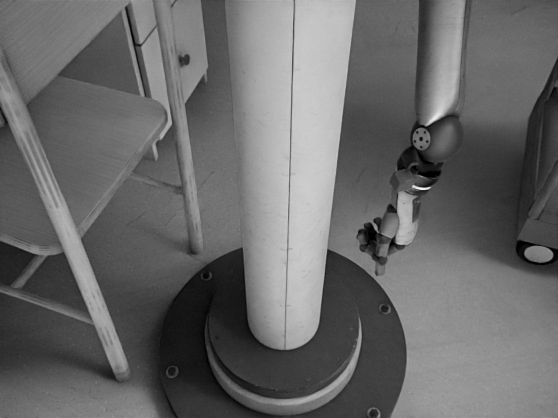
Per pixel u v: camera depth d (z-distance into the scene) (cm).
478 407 128.1
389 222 91.2
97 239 155.1
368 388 125.2
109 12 88.9
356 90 194.5
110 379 131.2
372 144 178.5
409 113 187.5
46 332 138.3
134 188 166.5
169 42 104.2
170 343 131.3
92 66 152.6
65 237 91.6
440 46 80.2
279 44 65.6
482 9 223.6
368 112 187.7
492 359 135.0
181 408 122.3
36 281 147.0
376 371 127.6
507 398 129.5
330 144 80.6
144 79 152.9
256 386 115.7
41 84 79.3
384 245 92.6
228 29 70.2
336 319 124.6
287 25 63.7
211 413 121.6
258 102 72.9
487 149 177.4
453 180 169.4
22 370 132.6
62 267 149.6
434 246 154.6
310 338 121.4
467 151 176.9
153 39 150.3
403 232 91.7
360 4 225.9
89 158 109.3
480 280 148.2
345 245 154.5
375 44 210.3
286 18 63.1
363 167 172.5
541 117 150.9
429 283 147.4
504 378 132.3
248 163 82.9
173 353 129.8
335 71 71.1
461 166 173.0
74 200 102.9
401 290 146.0
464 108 189.0
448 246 154.7
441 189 167.2
